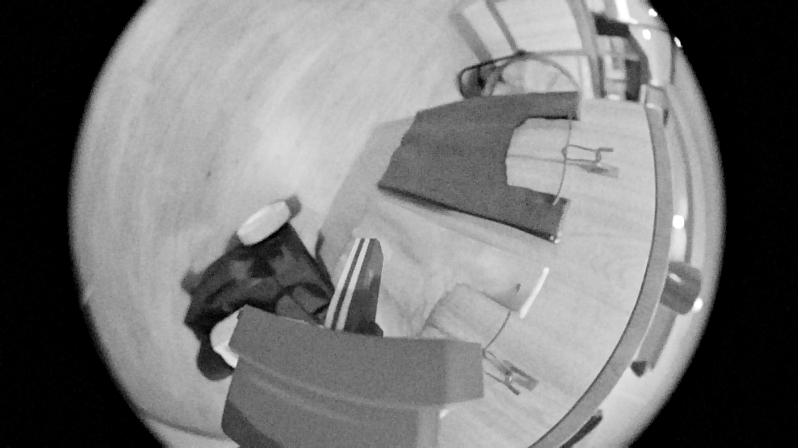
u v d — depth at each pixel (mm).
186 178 396
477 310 222
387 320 291
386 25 639
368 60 665
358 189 631
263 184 588
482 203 247
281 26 413
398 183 416
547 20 455
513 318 184
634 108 105
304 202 700
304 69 541
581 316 125
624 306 87
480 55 993
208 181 456
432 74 871
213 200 483
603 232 137
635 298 79
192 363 419
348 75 645
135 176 231
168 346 330
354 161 777
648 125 87
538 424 85
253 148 532
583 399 68
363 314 76
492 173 261
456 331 229
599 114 161
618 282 104
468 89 1058
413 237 317
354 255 102
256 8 311
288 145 606
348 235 555
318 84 593
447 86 952
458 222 304
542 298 169
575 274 150
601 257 131
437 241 278
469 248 237
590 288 130
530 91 773
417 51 776
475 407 151
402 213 361
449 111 390
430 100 912
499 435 105
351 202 630
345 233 574
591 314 116
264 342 51
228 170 496
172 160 342
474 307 227
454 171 319
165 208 354
